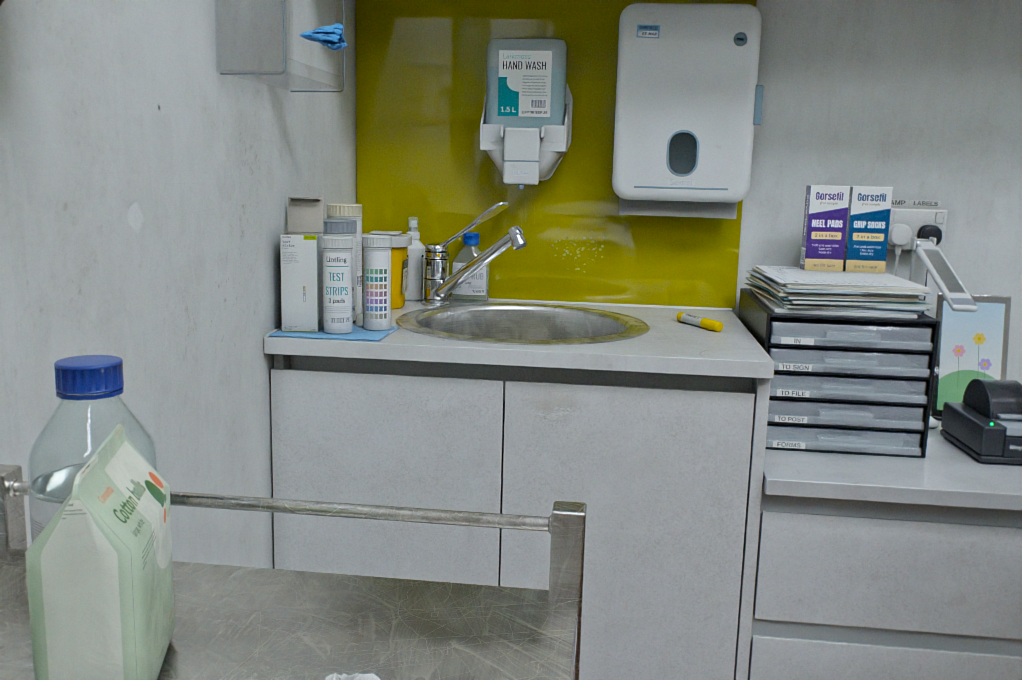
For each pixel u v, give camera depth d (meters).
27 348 0.849
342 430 1.450
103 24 0.949
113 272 0.989
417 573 1.476
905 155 1.751
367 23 1.824
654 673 1.457
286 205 1.496
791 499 1.403
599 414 1.396
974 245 1.764
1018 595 1.367
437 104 1.834
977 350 1.721
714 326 1.569
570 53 1.787
